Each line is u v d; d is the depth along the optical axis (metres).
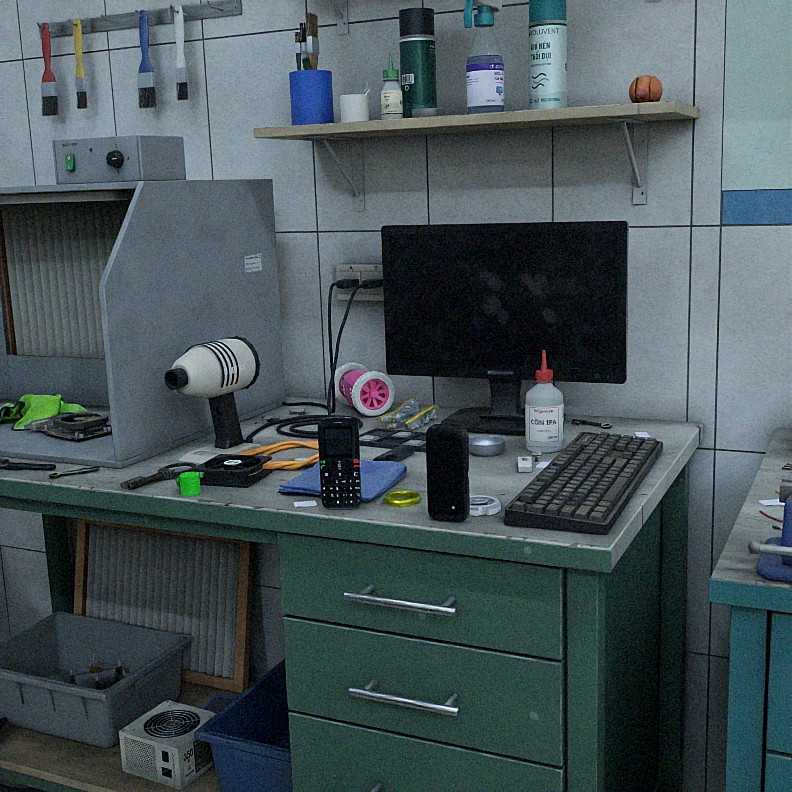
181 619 2.420
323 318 2.160
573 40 1.833
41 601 2.683
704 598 1.929
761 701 1.174
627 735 1.704
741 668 1.176
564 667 1.329
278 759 1.835
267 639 2.390
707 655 1.950
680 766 1.962
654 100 1.684
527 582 1.314
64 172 1.781
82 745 2.143
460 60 1.927
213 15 2.128
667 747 1.952
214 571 2.377
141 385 1.723
